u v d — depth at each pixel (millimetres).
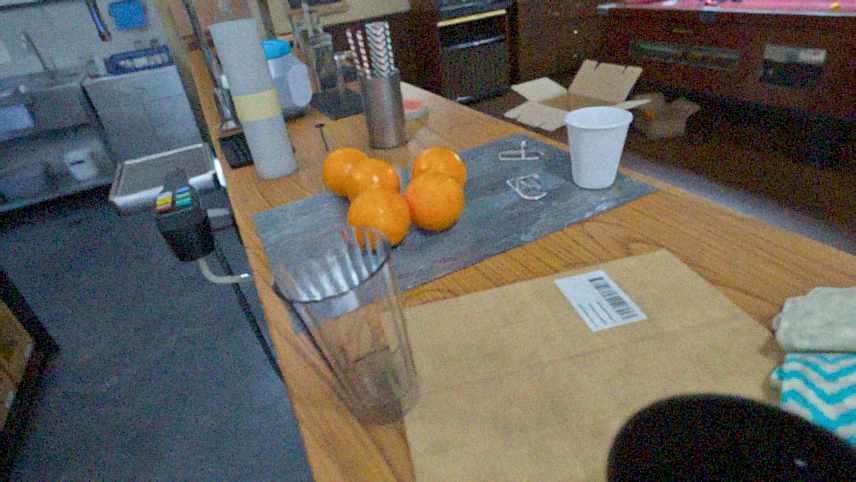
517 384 356
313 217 645
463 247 533
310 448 335
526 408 336
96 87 3264
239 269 2590
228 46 681
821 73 2571
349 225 529
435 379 370
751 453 205
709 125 3529
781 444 194
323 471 318
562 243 518
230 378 1885
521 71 4855
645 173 2982
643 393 335
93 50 3622
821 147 2722
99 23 907
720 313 393
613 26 3705
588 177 603
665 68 3415
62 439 1724
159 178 1022
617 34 3695
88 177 3596
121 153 3498
